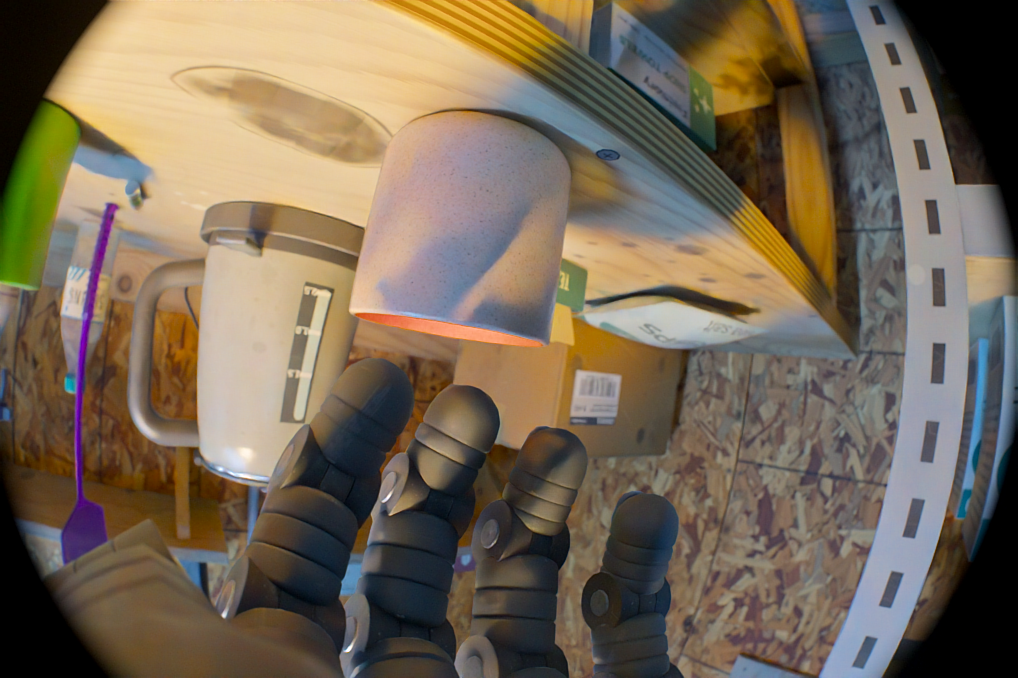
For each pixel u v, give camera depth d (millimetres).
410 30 111
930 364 148
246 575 67
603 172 193
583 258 343
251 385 311
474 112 152
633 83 494
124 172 231
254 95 148
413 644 80
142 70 117
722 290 354
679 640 698
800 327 430
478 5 119
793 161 538
